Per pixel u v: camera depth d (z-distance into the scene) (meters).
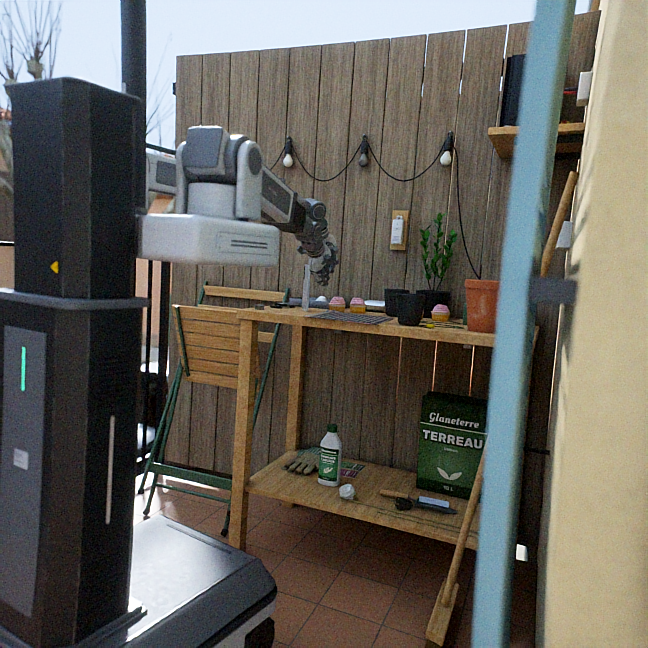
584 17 1.885
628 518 0.630
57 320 1.046
